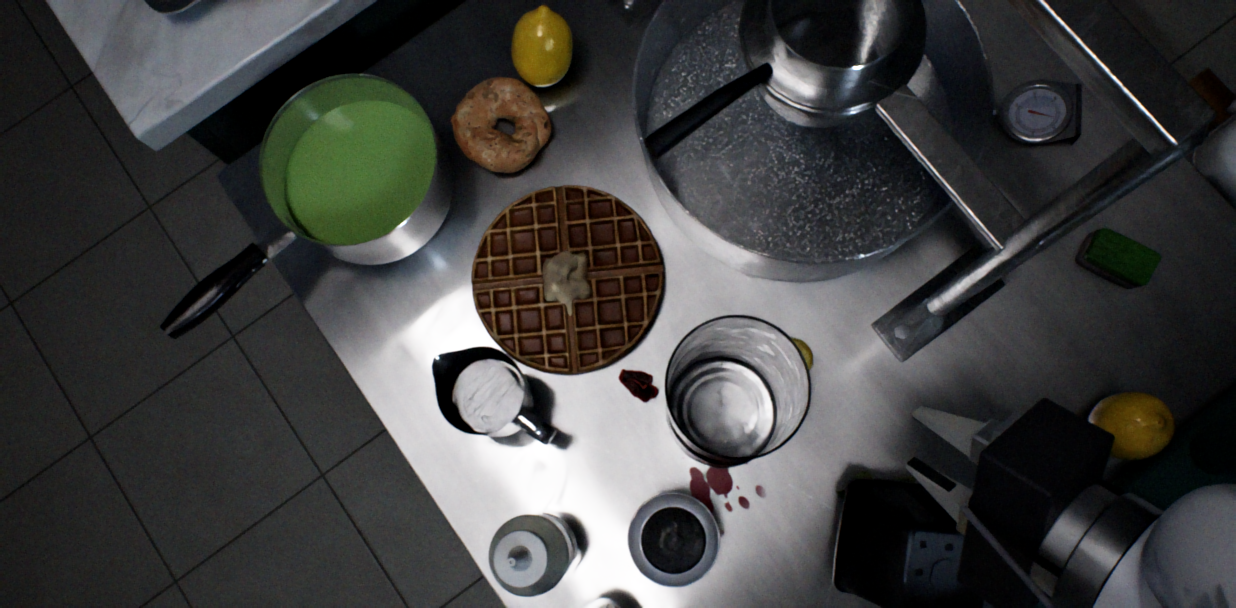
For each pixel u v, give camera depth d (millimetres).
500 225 907
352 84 882
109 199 1793
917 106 693
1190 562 437
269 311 1729
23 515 1681
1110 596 490
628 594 843
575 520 859
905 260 888
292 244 928
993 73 919
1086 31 465
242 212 938
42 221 1792
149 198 1788
